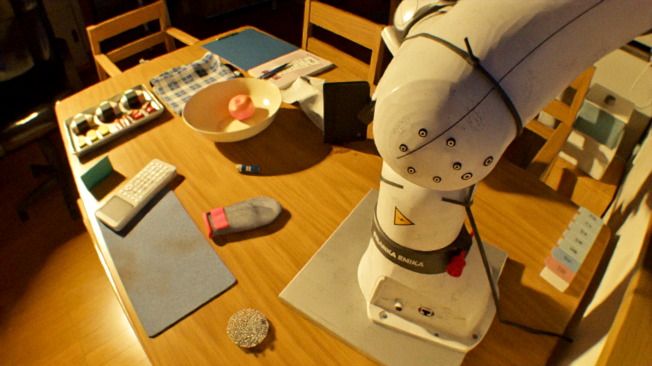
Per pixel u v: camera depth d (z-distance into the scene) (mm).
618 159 1243
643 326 287
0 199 1617
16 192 1661
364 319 502
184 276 563
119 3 3548
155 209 666
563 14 200
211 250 602
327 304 519
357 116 770
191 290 545
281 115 896
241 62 1112
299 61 1088
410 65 240
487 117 218
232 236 628
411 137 234
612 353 271
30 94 1471
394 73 252
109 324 1176
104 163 724
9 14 1271
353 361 474
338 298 526
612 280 477
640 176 760
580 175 1108
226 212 644
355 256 580
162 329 493
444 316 458
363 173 747
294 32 3106
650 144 857
